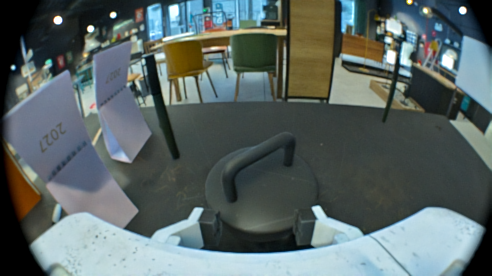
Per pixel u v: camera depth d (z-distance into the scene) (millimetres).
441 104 1508
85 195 103
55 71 4501
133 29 6379
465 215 83
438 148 220
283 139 153
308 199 149
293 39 1478
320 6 1248
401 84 3068
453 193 126
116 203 137
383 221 141
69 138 88
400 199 158
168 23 6611
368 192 179
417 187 164
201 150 254
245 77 2761
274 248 140
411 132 273
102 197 122
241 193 156
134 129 246
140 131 260
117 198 140
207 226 83
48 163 65
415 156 215
